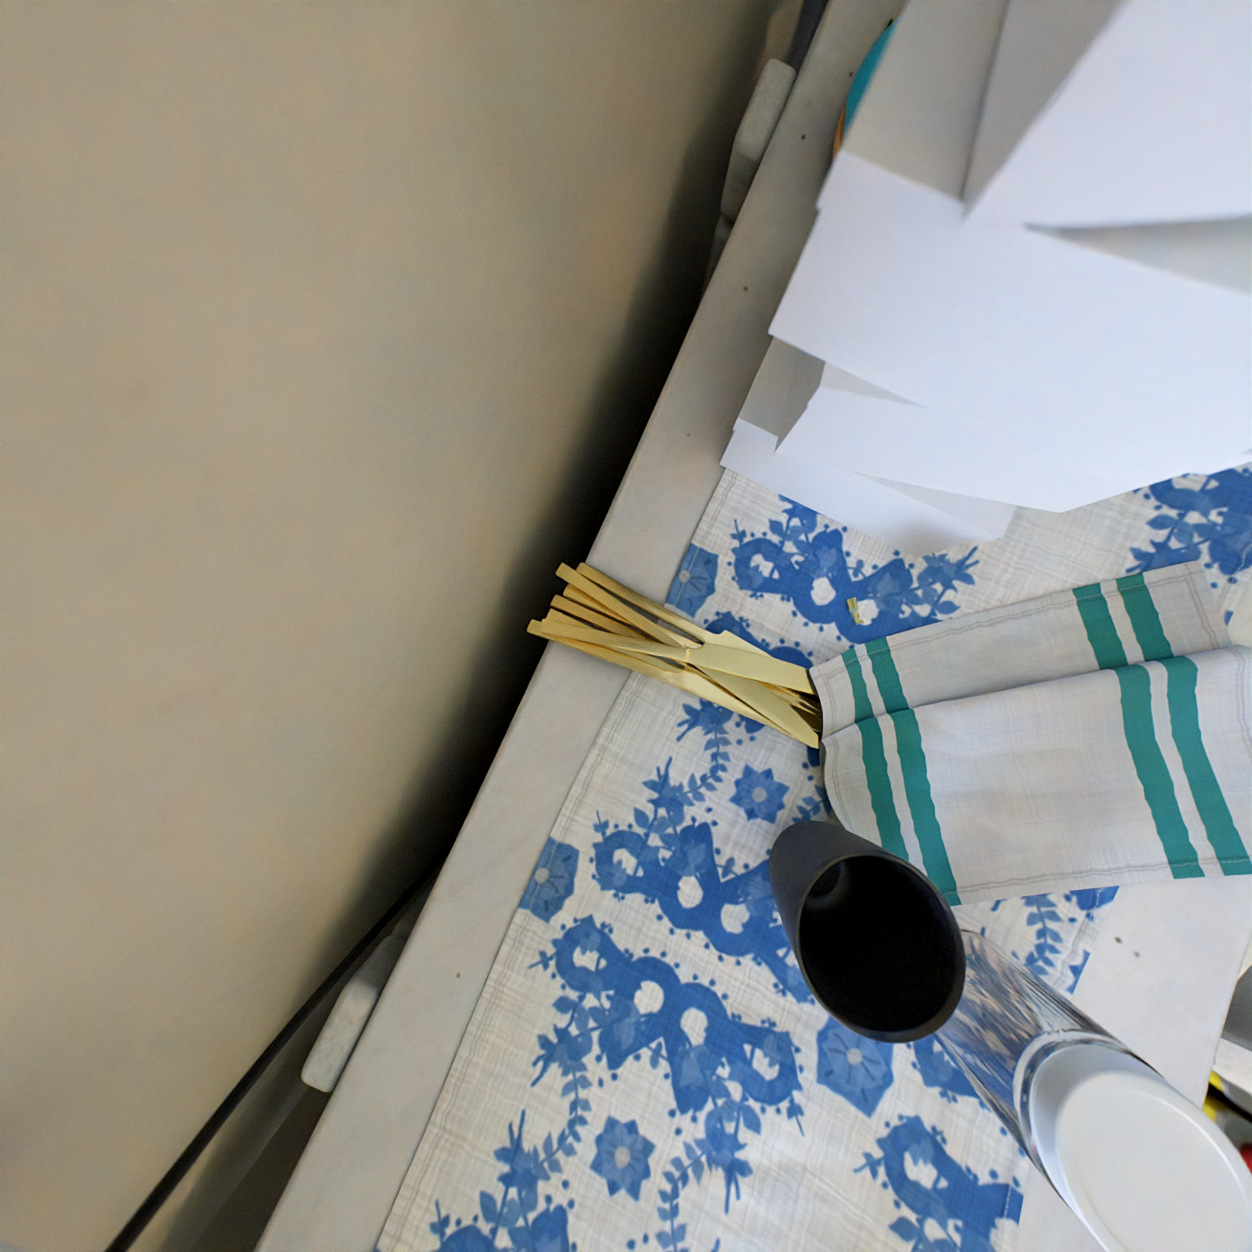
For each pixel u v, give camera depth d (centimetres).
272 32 11.7
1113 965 33.4
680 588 34.5
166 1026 24.5
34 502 11.0
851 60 36.8
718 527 34.8
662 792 33.7
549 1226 32.3
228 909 24.1
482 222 19.7
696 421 35.5
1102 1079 23.9
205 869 21.1
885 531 33.2
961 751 33.3
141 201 10.6
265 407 14.2
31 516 11.0
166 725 15.9
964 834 33.5
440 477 23.9
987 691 33.9
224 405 13.2
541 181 22.6
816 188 36.4
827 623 34.3
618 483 74.4
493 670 49.8
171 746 16.5
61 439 10.9
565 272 28.1
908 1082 32.8
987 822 33.5
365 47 13.6
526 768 34.0
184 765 17.3
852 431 24.2
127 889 18.0
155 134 10.6
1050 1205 32.7
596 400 44.1
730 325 35.9
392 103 14.6
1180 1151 23.9
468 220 19.0
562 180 24.3
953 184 14.3
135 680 14.4
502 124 19.0
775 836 33.6
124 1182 28.7
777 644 34.2
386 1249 32.3
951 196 14.3
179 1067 27.6
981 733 33.3
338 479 17.7
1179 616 34.4
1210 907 33.7
